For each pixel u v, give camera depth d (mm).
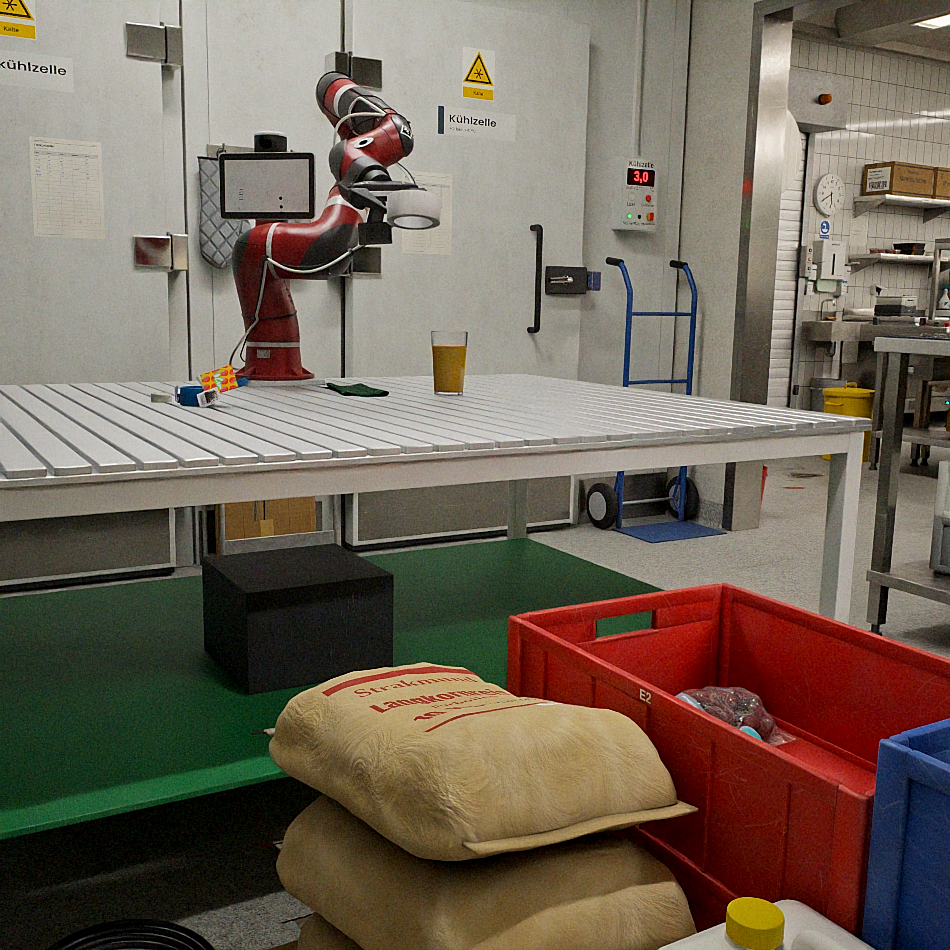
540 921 951
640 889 1020
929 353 2789
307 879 1161
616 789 1035
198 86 3469
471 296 4003
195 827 1887
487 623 2355
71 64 3163
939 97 8790
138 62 3258
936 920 859
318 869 1149
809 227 8268
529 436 1705
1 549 3277
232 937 1565
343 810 1187
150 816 1923
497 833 954
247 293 2562
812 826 970
